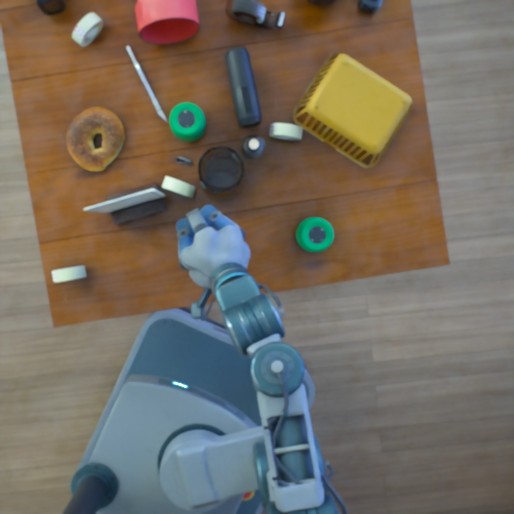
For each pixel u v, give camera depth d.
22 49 1.249
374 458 2.041
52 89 1.253
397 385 2.032
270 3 1.250
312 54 1.255
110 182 1.262
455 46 1.991
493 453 2.044
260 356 0.962
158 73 1.254
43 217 1.263
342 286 2.018
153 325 1.763
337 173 1.265
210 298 1.273
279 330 0.991
